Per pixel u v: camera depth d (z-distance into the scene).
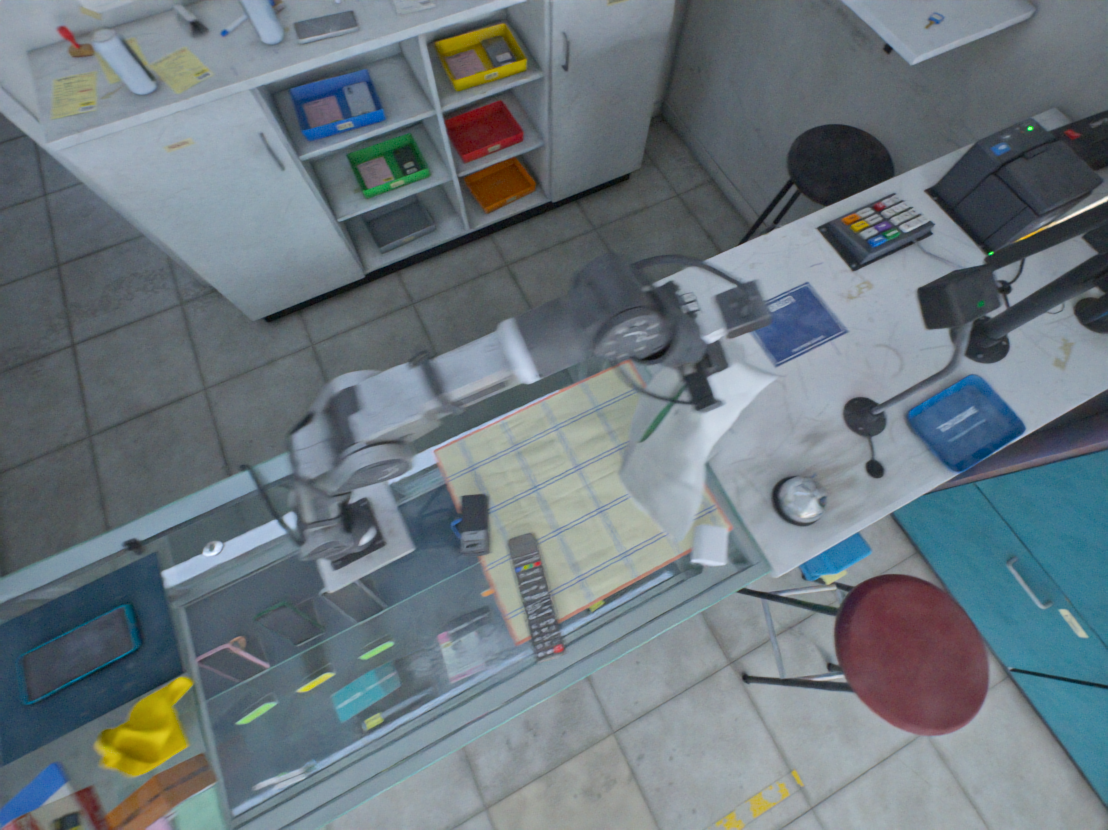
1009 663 1.448
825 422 0.831
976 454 0.806
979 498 1.298
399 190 1.737
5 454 1.792
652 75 1.737
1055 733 1.405
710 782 1.450
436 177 1.758
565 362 0.390
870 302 0.912
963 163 0.926
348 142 1.478
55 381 1.892
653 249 2.107
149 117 1.158
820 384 0.855
